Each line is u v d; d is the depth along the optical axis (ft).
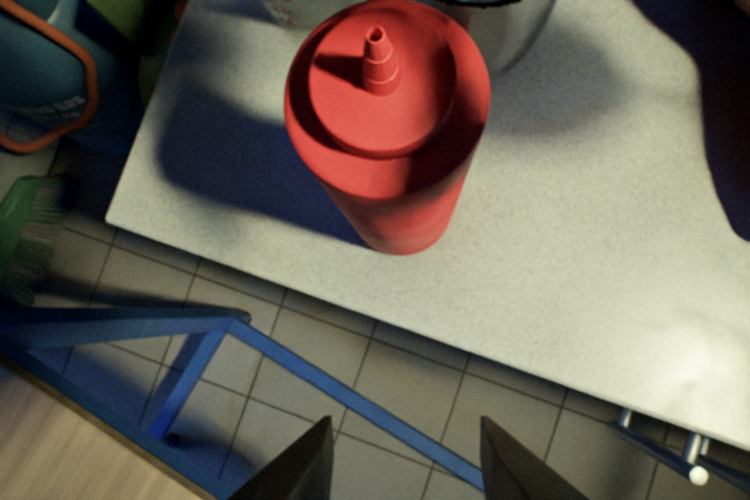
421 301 0.980
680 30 0.983
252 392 3.825
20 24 2.527
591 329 0.949
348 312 3.817
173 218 1.035
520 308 0.963
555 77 0.995
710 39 0.977
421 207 0.553
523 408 3.653
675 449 3.548
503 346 0.960
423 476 3.670
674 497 3.520
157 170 1.047
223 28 1.062
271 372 3.826
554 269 0.964
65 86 2.744
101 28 2.706
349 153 0.481
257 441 3.790
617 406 3.602
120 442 1.278
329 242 1.004
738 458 3.507
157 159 1.049
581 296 0.956
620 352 0.941
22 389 1.300
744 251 0.938
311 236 1.008
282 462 0.327
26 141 3.814
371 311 0.986
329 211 1.010
